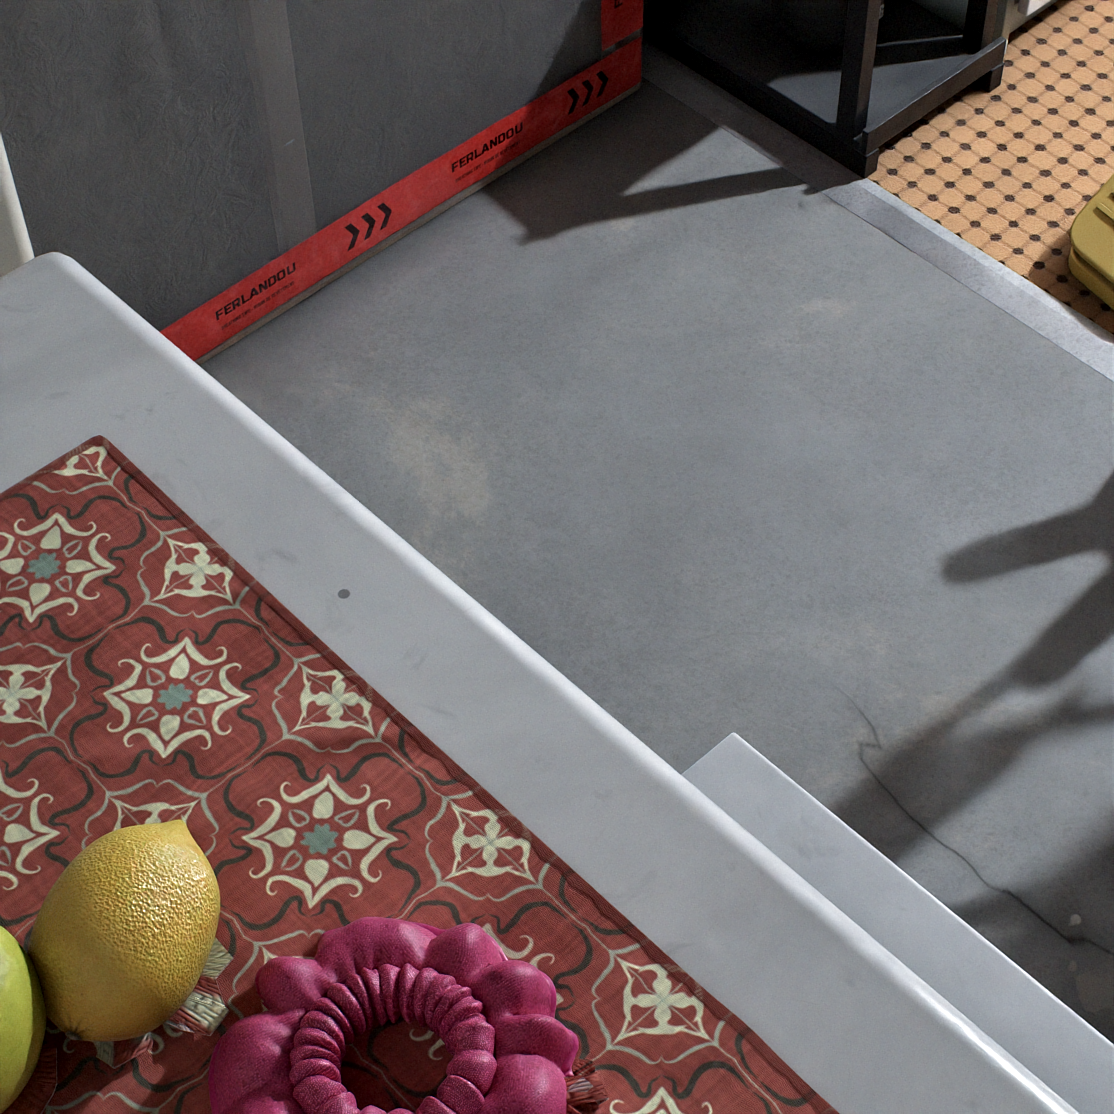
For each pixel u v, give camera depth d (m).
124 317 0.979
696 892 0.788
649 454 2.062
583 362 2.139
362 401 2.111
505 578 1.971
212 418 0.938
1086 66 2.404
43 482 0.915
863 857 0.818
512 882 0.791
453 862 0.796
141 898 0.726
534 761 0.825
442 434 2.082
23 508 0.906
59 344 0.968
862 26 2.164
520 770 0.822
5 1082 0.702
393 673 0.852
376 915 0.783
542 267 2.225
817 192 2.290
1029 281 2.192
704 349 2.148
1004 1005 0.779
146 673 0.852
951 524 2.003
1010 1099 0.736
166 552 0.890
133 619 0.869
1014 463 2.049
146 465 0.922
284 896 0.788
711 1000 0.759
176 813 0.811
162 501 0.908
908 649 1.914
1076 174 2.293
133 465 0.920
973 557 1.978
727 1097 0.735
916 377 2.120
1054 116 2.352
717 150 2.334
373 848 0.800
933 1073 0.743
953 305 2.182
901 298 2.189
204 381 0.954
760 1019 0.756
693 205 2.280
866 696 1.883
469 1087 0.714
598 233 2.255
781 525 2.005
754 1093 0.737
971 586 1.957
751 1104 0.734
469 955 0.749
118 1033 0.727
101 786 0.819
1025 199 2.270
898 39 2.372
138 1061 0.748
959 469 2.045
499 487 2.039
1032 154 2.314
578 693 0.848
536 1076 0.721
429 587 0.878
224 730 0.834
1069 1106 0.740
